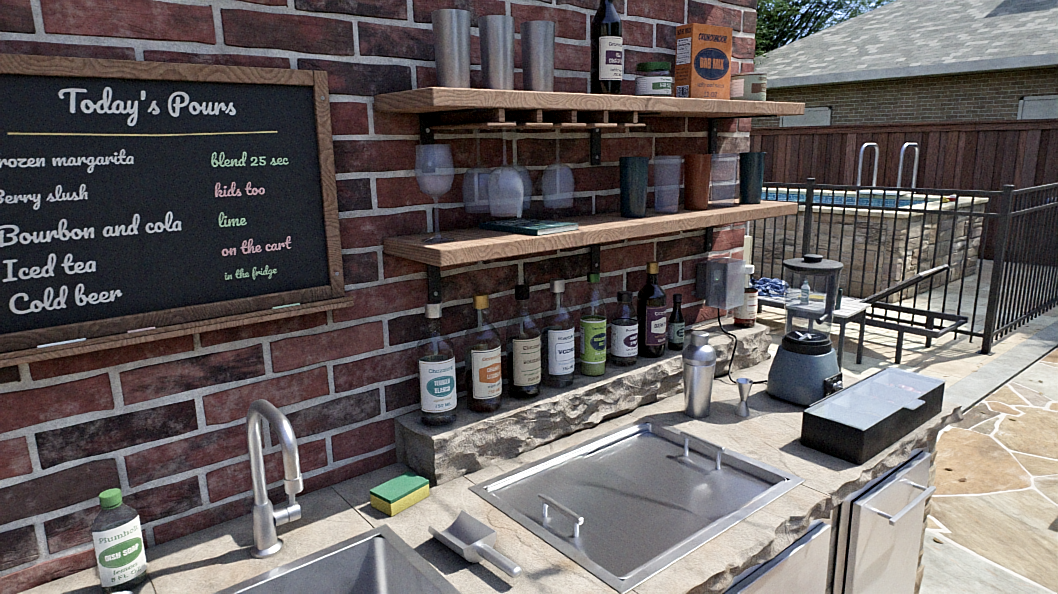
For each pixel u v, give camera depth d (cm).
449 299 154.5
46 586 111.0
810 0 2354.6
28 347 103.4
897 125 958.8
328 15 126.8
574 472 147.6
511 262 164.6
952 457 350.6
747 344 208.5
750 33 211.0
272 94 121.1
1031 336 556.6
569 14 163.3
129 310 112.1
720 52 181.8
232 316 118.2
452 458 142.4
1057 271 609.8
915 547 176.1
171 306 116.1
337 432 142.1
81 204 105.5
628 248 190.5
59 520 111.9
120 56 106.9
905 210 544.7
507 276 164.3
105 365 112.4
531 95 130.8
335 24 127.6
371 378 144.9
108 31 105.3
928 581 253.4
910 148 954.1
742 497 138.8
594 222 160.2
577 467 149.8
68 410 110.2
